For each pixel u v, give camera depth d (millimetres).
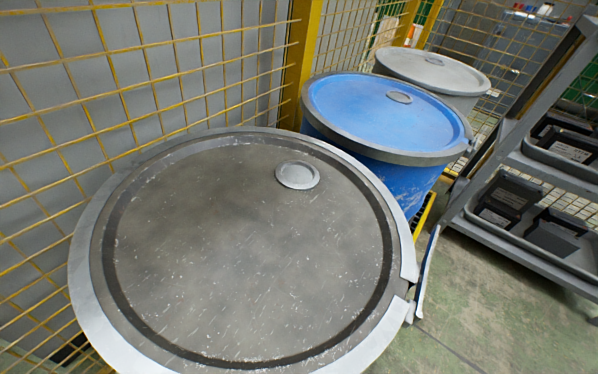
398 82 723
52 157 464
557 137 931
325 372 216
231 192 356
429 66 898
